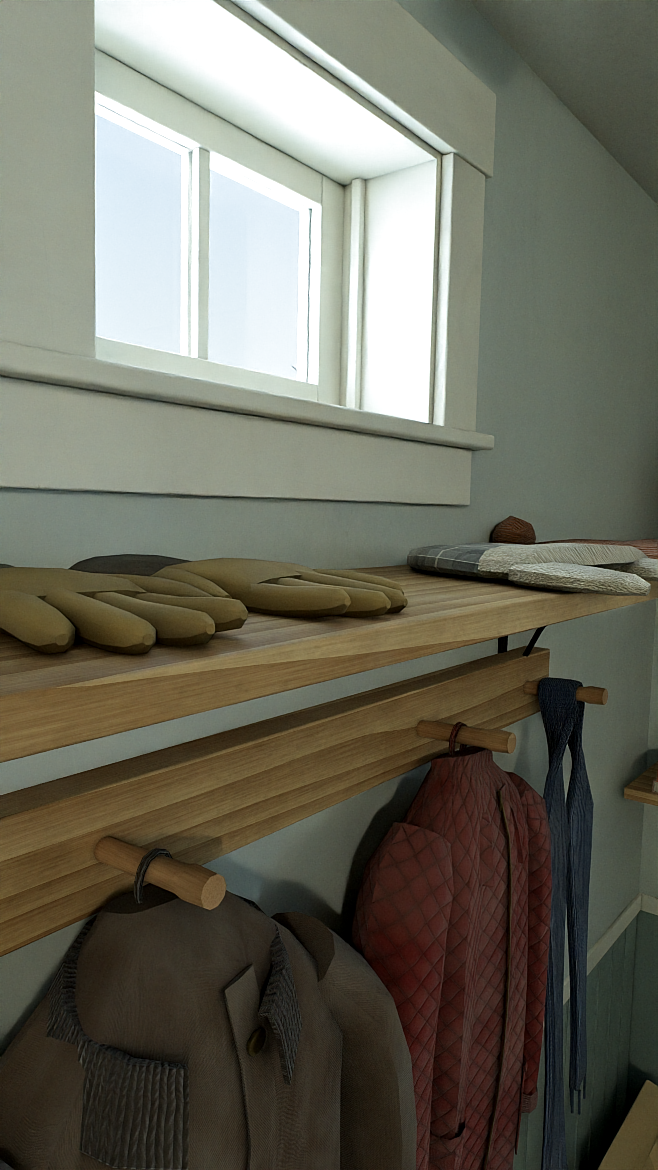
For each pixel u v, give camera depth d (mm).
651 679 1724
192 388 593
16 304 498
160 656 319
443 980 771
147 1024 465
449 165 897
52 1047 442
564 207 1183
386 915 735
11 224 491
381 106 799
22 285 500
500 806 831
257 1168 518
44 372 497
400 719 849
